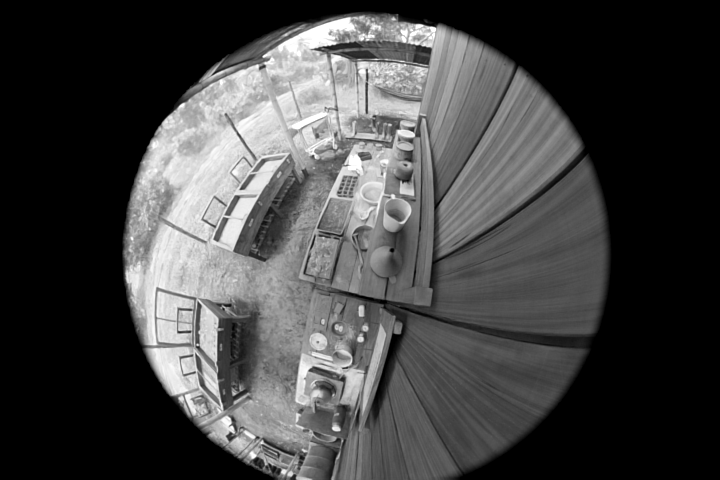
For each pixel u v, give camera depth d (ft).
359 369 3.192
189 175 10.829
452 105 0.892
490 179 0.549
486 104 0.394
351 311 3.700
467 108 0.630
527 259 0.315
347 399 2.845
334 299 3.794
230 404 2.406
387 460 0.367
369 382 1.636
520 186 0.341
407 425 0.569
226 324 3.845
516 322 0.298
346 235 3.995
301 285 6.198
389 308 3.148
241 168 9.217
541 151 0.180
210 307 3.765
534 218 0.285
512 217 0.410
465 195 0.836
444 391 0.495
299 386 2.919
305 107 12.936
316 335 3.464
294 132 10.052
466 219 0.810
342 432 1.892
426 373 0.765
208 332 3.462
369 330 3.545
